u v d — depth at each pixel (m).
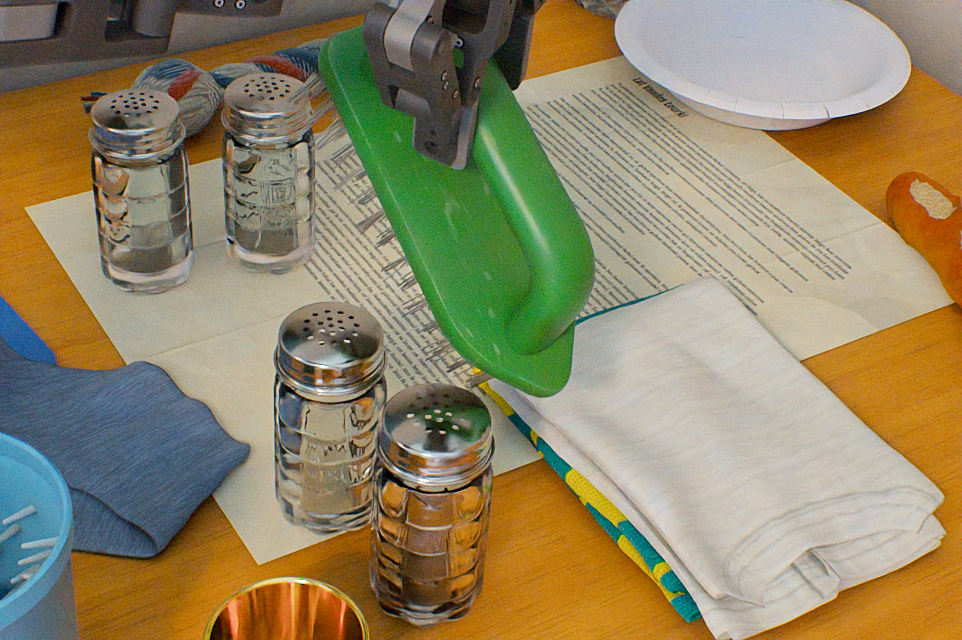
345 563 0.684
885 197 0.933
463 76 0.548
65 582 0.521
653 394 0.737
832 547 0.693
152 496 0.698
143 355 0.782
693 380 0.747
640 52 0.979
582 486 0.708
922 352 0.821
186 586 0.669
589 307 0.833
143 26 0.422
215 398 0.761
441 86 0.516
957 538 0.717
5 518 0.563
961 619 0.679
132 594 0.663
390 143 0.619
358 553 0.689
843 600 0.684
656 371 0.749
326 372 0.637
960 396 0.795
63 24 0.403
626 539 0.694
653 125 0.980
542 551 0.696
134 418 0.741
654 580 0.679
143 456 0.715
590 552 0.697
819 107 0.940
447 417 0.612
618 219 0.898
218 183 0.903
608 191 0.920
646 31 1.019
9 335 0.786
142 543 0.683
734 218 0.905
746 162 0.953
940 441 0.768
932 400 0.791
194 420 0.735
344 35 0.624
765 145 0.969
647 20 1.025
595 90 1.009
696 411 0.727
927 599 0.687
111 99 0.779
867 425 0.774
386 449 0.613
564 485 0.729
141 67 1.001
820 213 0.915
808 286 0.859
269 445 0.737
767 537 0.688
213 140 0.939
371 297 0.829
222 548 0.687
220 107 0.942
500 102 0.590
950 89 1.042
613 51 1.052
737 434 0.725
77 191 0.890
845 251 0.886
